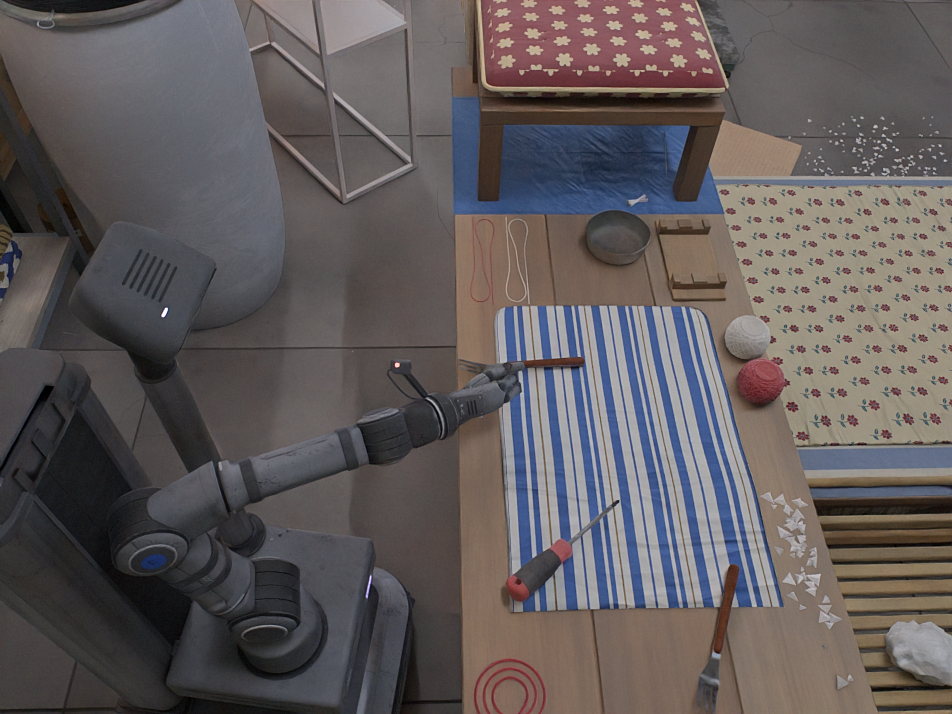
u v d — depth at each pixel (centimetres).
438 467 194.9
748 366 119.2
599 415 119.1
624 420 118.7
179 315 86.6
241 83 174.1
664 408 120.2
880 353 166.0
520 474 112.5
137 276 85.7
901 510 184.7
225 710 137.0
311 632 124.7
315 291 228.4
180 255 90.0
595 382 122.7
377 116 278.2
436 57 301.0
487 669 96.4
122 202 175.8
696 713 94.3
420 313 224.4
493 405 110.3
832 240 186.1
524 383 122.4
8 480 82.1
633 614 101.3
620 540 107.1
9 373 88.9
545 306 132.0
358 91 286.7
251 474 96.9
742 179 198.8
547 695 95.1
